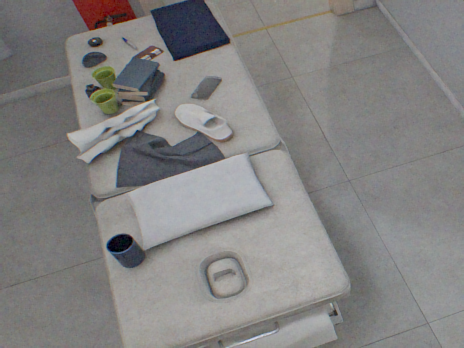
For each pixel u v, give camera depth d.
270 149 2.449
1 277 2.794
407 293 2.707
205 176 2.223
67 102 3.502
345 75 3.571
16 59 3.323
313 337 2.200
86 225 2.966
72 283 2.769
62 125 3.389
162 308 1.989
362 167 3.147
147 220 2.129
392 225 2.927
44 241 2.913
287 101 3.452
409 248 2.847
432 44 3.341
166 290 2.030
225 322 1.965
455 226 2.915
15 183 3.140
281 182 2.302
